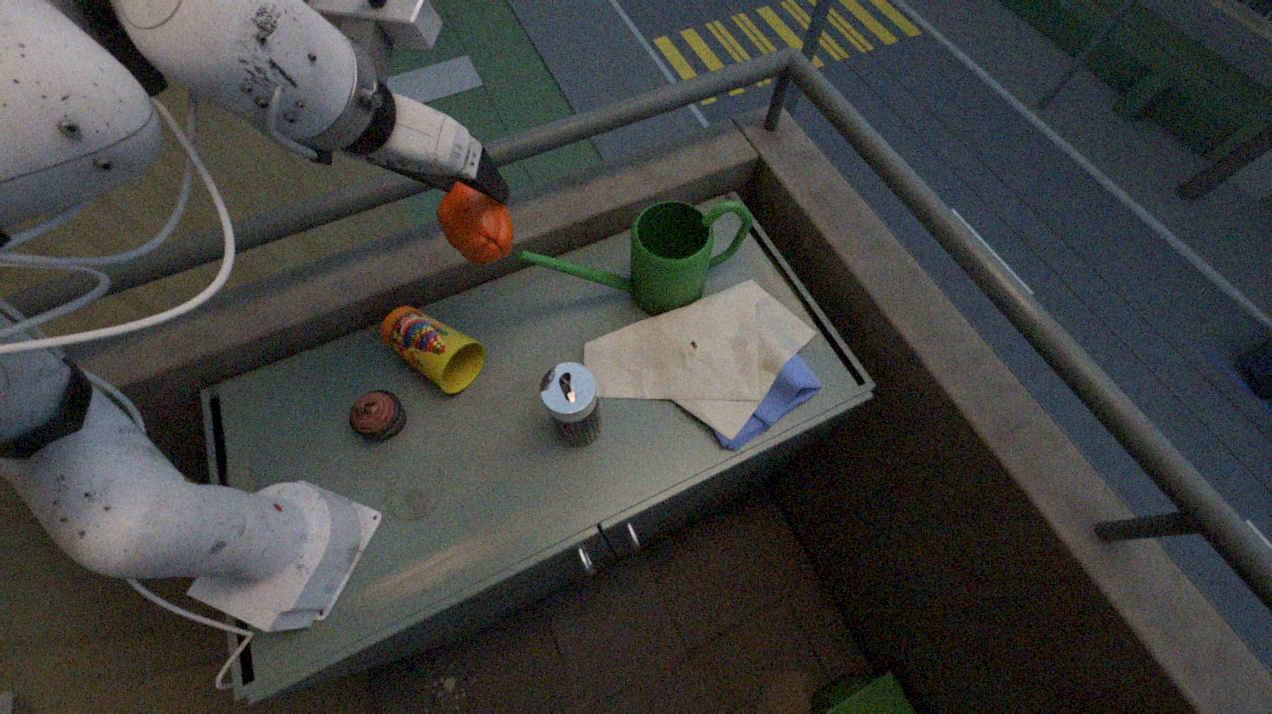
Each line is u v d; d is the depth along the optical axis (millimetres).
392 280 711
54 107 207
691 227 716
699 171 806
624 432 680
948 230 593
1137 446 487
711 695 1237
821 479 1098
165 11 231
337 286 706
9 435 369
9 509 634
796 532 1381
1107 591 546
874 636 1169
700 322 705
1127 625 536
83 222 951
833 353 734
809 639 1291
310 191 2435
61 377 386
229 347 667
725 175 828
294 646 569
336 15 345
